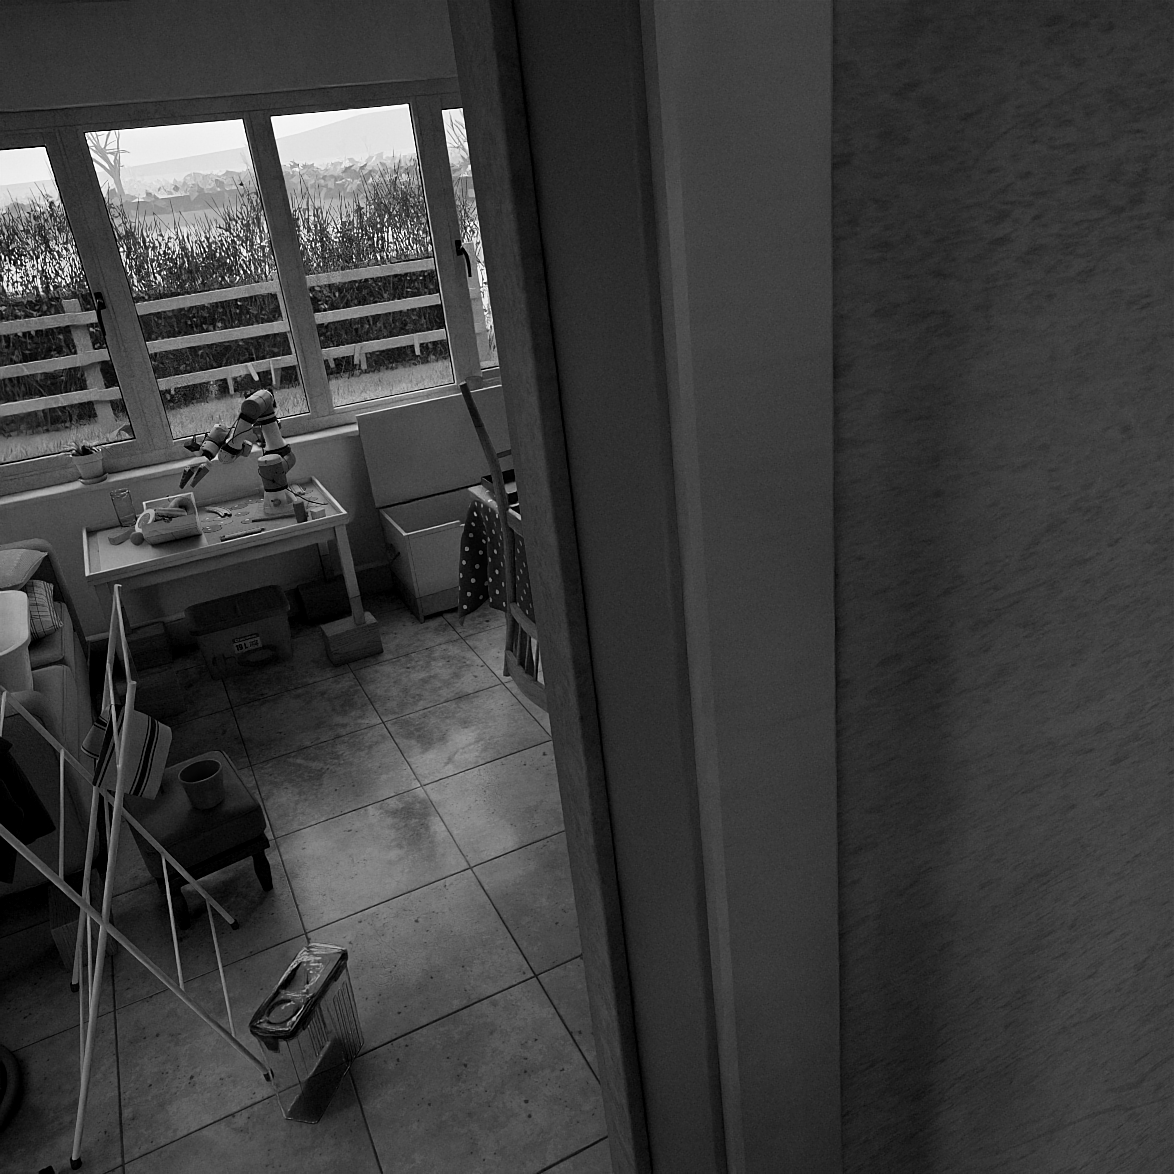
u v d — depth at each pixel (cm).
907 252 40.0
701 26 32.1
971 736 51.5
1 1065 232.6
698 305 35.2
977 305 42.4
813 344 37.2
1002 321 43.3
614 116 34.2
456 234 437.3
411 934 255.5
